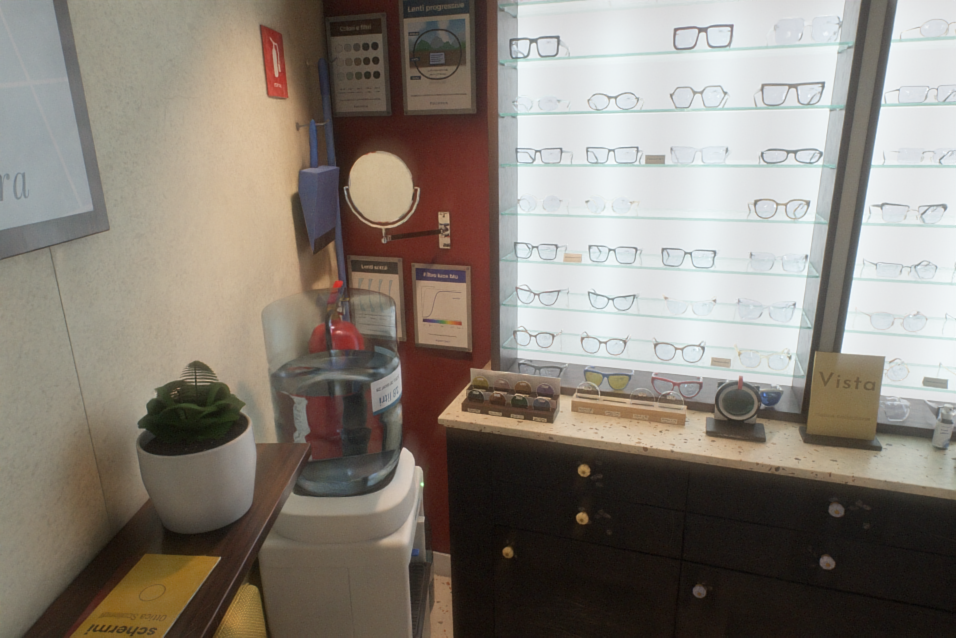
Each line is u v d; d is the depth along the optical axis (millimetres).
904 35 1495
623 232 1840
